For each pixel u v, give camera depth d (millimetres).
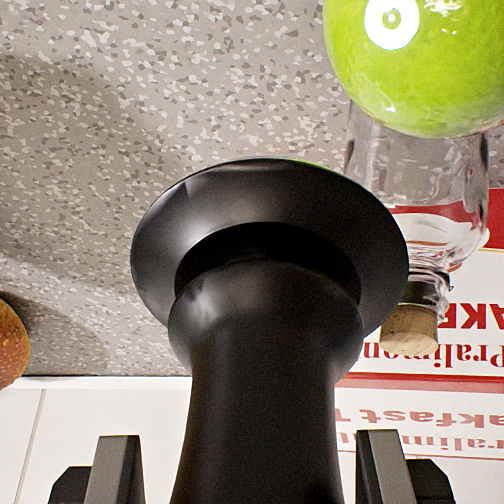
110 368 545
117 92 360
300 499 172
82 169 401
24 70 358
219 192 217
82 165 399
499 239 359
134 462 172
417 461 173
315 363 200
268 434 182
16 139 391
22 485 534
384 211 220
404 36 231
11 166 406
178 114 365
